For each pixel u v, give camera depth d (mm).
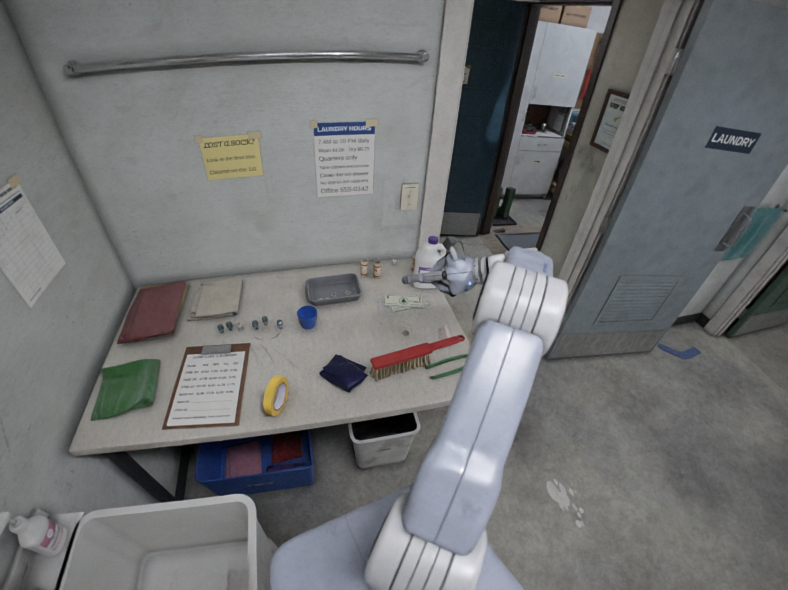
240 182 1225
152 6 827
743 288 2322
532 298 370
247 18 904
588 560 1425
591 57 3680
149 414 950
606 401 2108
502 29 2347
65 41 821
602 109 1806
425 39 1042
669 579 1346
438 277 770
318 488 1665
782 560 1369
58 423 852
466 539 327
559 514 1589
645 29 1471
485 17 2294
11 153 765
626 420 2000
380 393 1061
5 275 732
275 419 974
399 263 1579
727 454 1811
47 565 666
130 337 1132
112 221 1192
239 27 914
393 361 1068
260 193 1270
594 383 2217
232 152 1147
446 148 1298
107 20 819
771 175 1503
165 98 986
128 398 970
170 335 1178
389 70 1086
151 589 885
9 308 736
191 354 1128
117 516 773
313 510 1582
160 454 1425
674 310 2139
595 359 2379
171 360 1106
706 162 1445
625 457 1815
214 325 1239
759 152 1418
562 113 3808
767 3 1123
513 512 1600
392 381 1097
